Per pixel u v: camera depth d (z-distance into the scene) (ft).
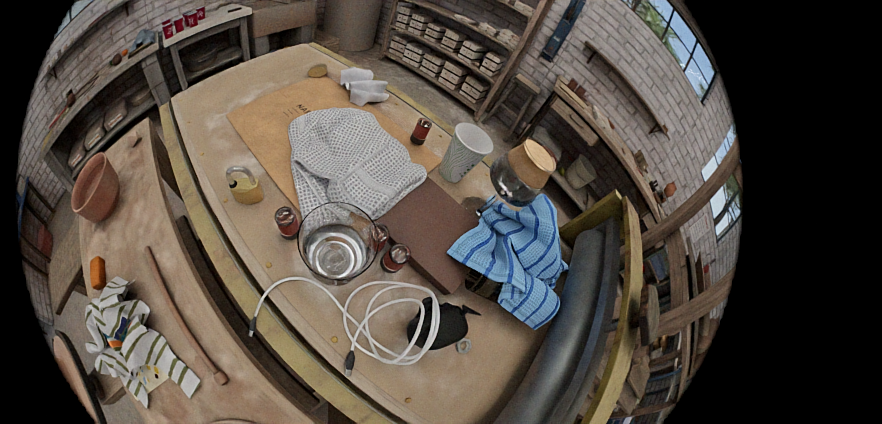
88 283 0.542
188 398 0.552
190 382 0.609
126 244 0.863
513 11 4.489
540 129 5.631
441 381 0.838
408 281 1.097
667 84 1.720
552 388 0.554
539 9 3.218
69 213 1.926
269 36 6.606
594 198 5.221
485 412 0.739
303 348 0.851
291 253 1.053
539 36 4.470
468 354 0.930
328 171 1.185
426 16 5.922
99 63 1.724
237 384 0.722
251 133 1.370
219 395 0.647
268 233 1.077
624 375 0.294
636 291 0.529
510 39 4.490
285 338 0.865
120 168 1.094
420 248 1.091
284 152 1.339
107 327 0.377
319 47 2.335
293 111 1.549
